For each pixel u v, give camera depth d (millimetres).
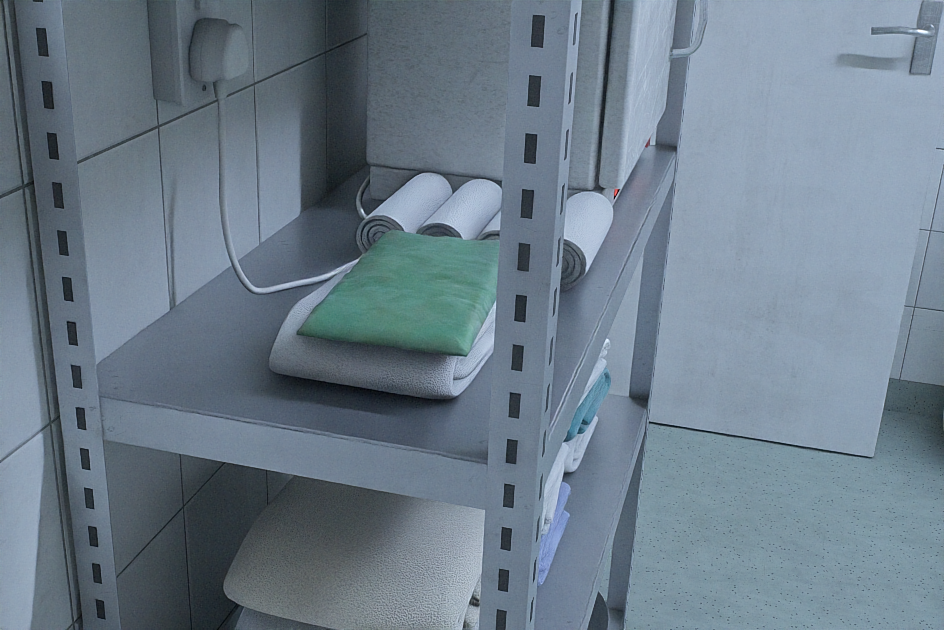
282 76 1311
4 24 837
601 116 1297
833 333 2731
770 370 2806
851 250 2647
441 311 955
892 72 2483
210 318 1091
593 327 1109
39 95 850
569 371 1018
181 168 1116
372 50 1327
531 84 751
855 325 2710
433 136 1346
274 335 1062
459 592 1024
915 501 2658
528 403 838
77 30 921
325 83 1437
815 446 2848
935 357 2962
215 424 922
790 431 2851
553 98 751
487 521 886
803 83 2540
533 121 760
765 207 2663
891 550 2471
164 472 1170
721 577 2357
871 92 2510
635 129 1353
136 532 1132
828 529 2536
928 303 2916
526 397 837
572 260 1173
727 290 2760
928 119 2500
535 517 881
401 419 925
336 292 983
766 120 2590
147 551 1159
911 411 3033
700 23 1588
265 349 1033
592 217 1244
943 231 2842
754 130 2605
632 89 1274
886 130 2531
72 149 860
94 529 994
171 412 930
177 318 1088
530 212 783
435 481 888
